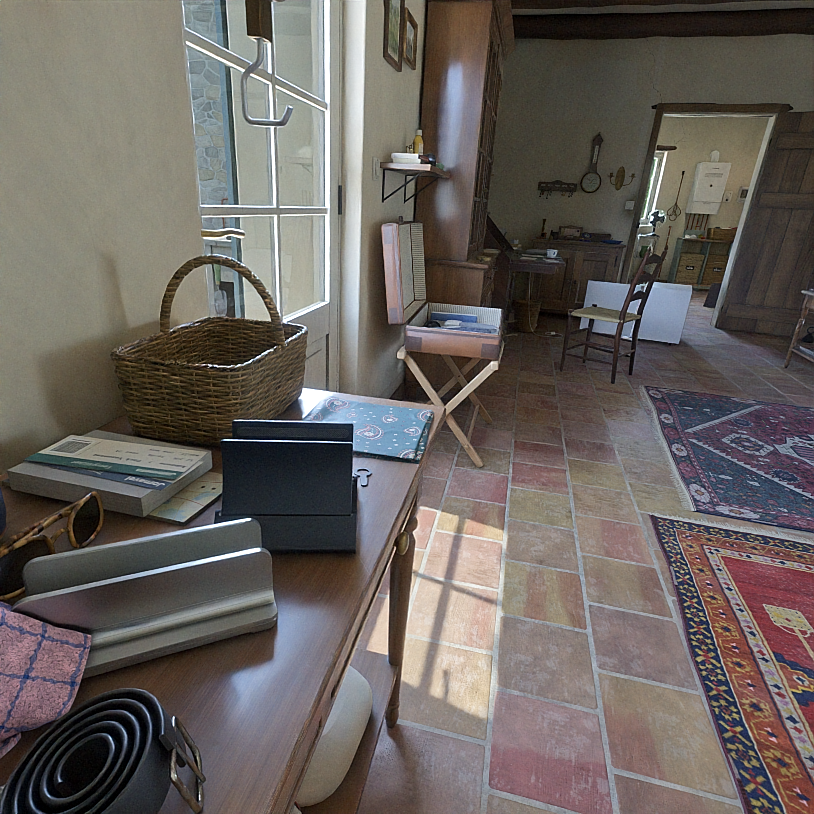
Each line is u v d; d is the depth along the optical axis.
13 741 0.362
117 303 0.866
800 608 1.690
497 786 1.122
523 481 2.359
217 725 0.383
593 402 3.401
